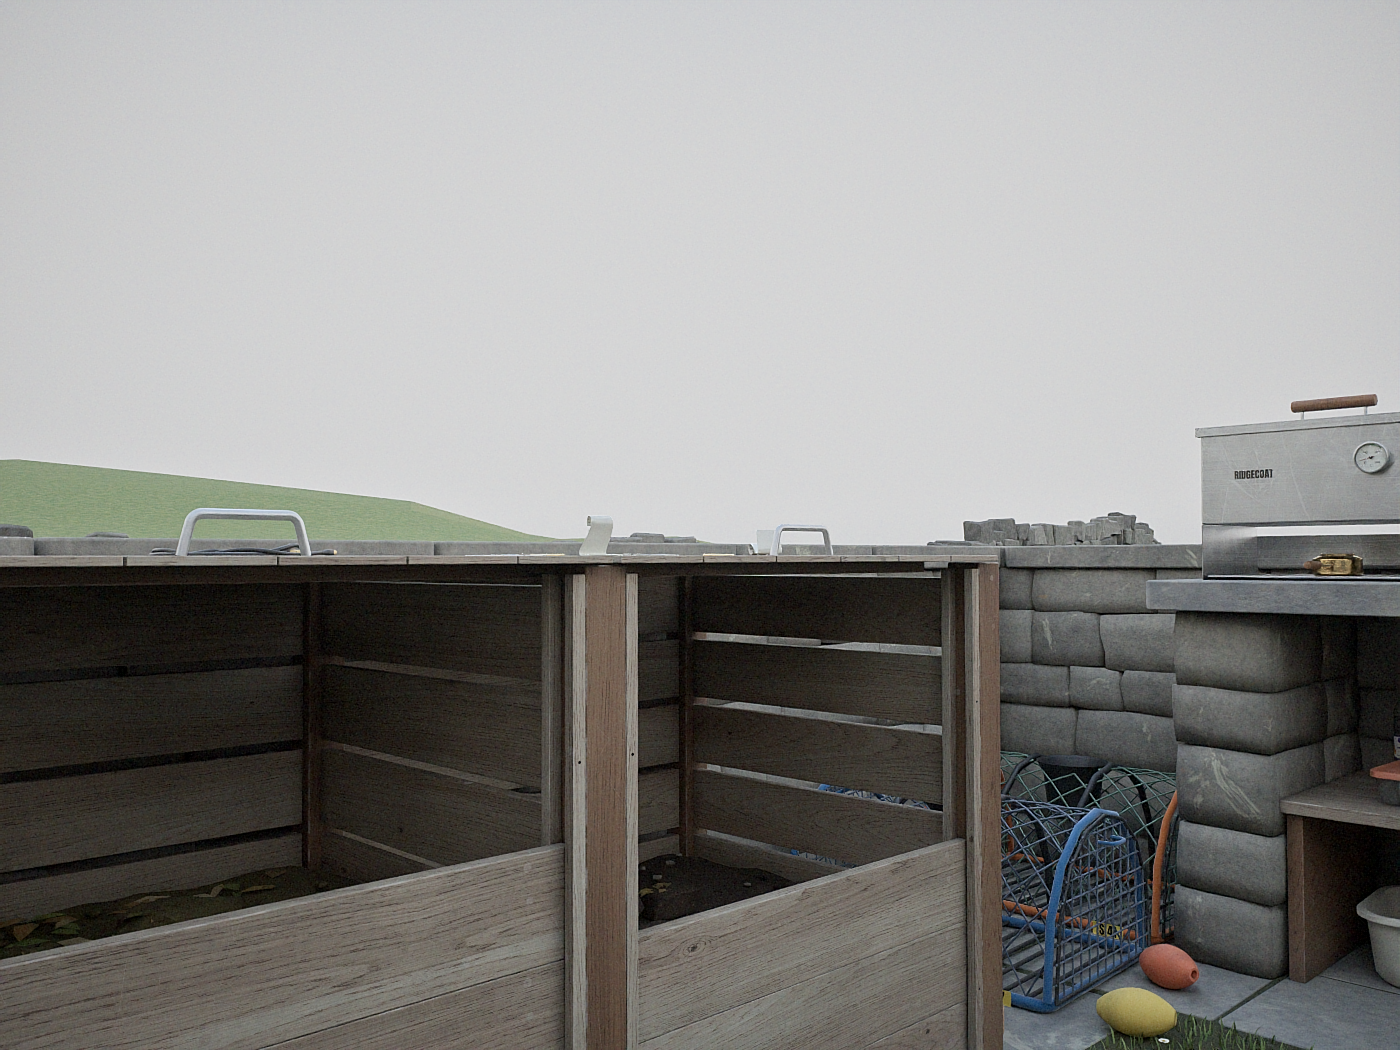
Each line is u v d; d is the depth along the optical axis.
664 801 2.352
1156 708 3.016
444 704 1.581
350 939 1.150
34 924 1.510
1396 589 2.095
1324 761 2.497
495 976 1.265
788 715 2.208
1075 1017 2.124
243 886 1.710
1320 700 2.476
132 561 0.981
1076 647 3.173
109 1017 0.998
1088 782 2.814
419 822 1.622
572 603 1.324
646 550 2.401
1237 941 2.340
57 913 1.567
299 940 1.115
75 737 1.610
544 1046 1.307
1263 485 2.394
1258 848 2.316
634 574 1.387
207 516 1.090
